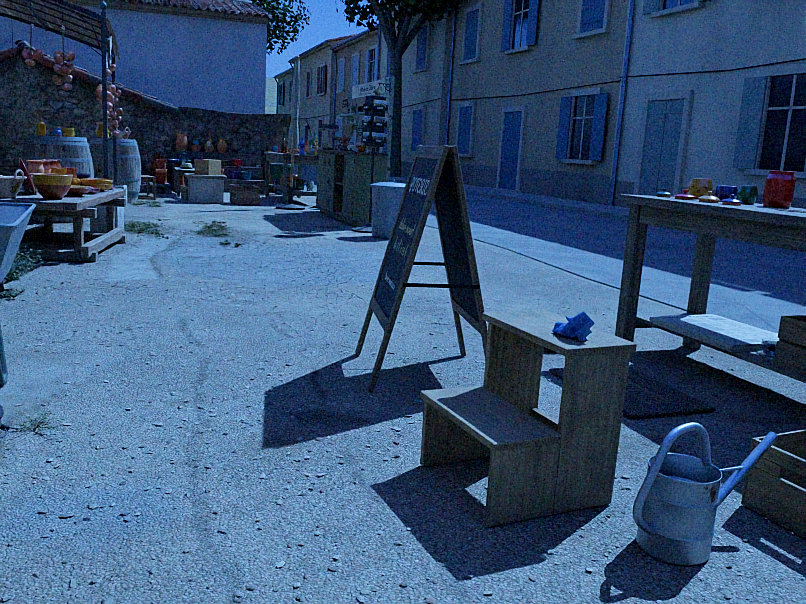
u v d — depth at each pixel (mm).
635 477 2191
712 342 3126
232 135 14522
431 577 1612
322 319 3993
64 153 7519
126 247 6201
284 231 8010
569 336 1911
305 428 2429
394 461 2213
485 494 2027
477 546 1752
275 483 2020
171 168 14257
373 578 1595
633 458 2335
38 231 6140
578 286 5538
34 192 5417
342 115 10108
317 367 3116
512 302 4771
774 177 3131
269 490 1977
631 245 3557
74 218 5295
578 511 1956
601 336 1961
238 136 14566
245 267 5537
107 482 1963
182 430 2352
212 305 4177
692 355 3673
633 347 1901
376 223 7866
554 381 3109
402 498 1974
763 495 1970
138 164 10346
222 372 2972
